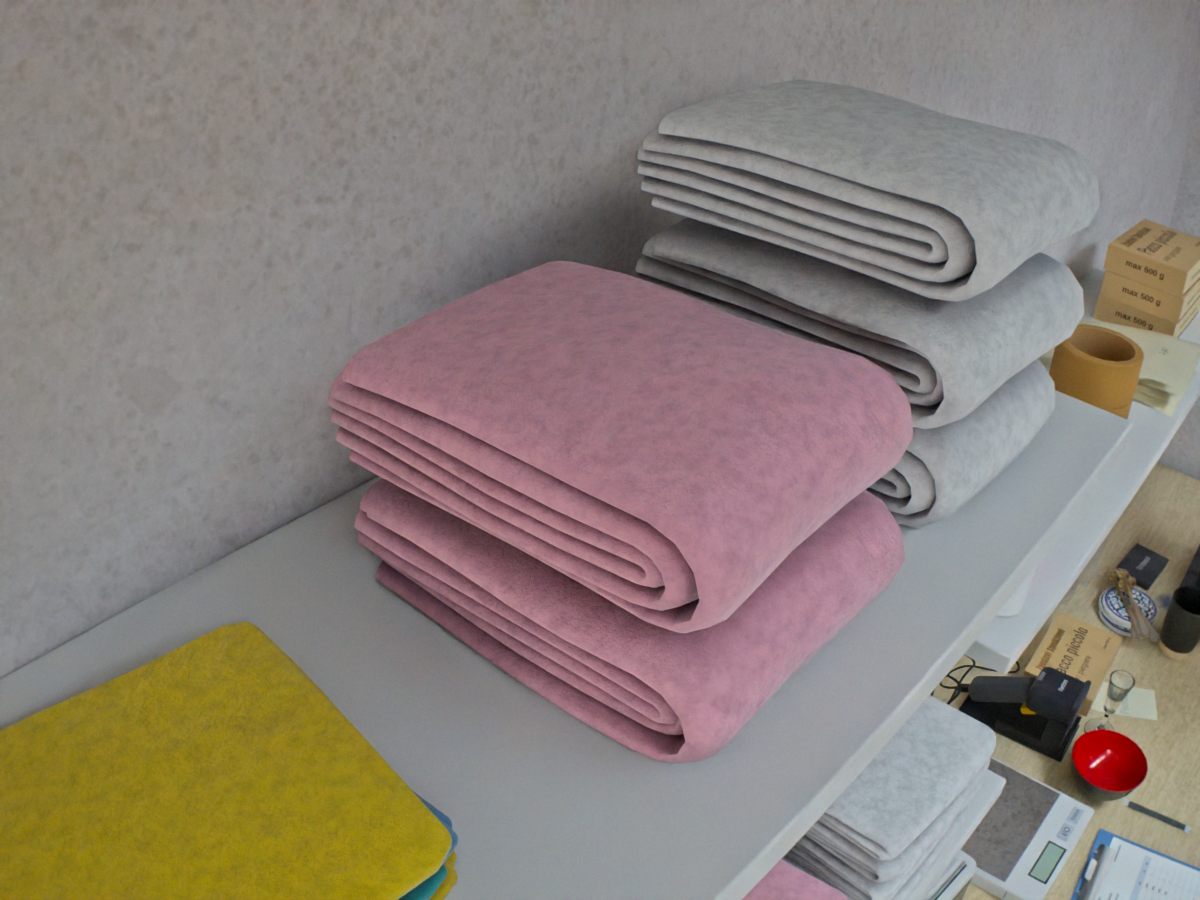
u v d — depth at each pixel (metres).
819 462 0.354
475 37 0.460
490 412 0.365
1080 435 0.565
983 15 0.851
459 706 0.394
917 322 0.434
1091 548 0.881
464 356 0.397
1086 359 0.974
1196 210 1.756
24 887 0.277
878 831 0.617
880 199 0.422
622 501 0.328
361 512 0.449
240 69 0.379
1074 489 0.520
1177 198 1.774
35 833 0.295
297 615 0.435
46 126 0.327
